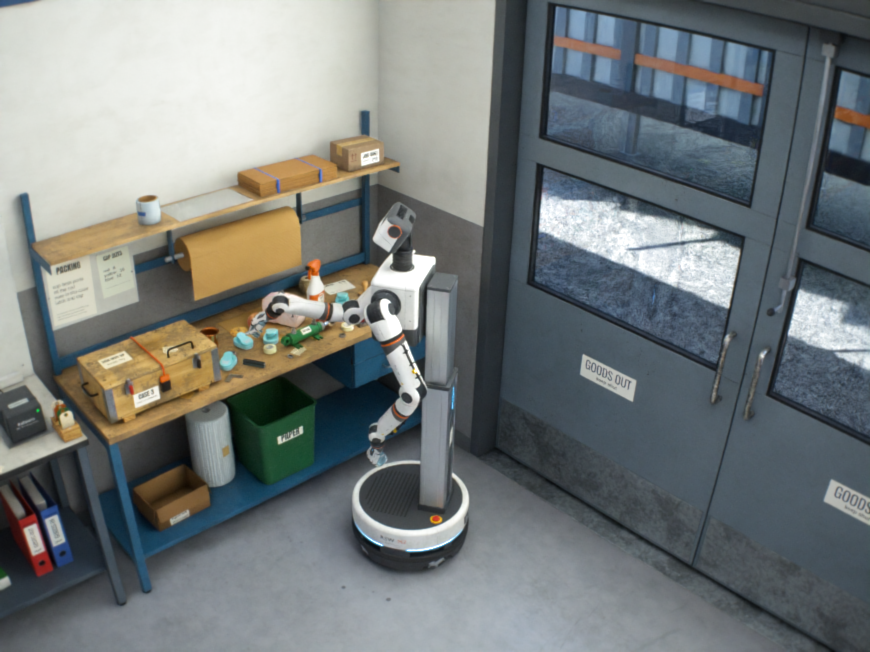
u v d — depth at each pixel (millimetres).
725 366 3314
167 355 3258
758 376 3136
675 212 3278
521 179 3824
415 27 3821
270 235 3743
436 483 3647
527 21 3500
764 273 3055
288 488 3982
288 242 3827
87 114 3167
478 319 4145
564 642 3388
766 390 3200
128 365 3205
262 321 3547
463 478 4341
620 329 3669
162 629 3356
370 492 3829
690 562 3763
